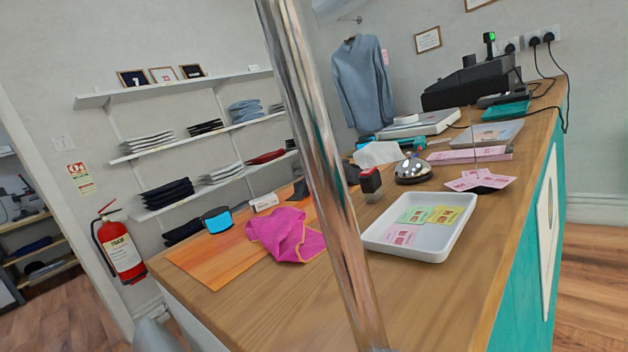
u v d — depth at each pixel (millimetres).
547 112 827
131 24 1774
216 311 356
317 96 144
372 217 488
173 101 1950
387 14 1975
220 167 2117
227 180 1899
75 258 3177
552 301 994
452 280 294
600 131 1471
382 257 367
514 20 1533
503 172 514
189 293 416
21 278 3028
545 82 1366
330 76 2513
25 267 3066
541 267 725
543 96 1062
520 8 1498
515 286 495
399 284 310
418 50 1921
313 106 143
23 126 1419
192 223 1772
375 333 182
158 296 1862
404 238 388
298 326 293
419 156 762
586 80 1434
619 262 1326
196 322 421
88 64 1619
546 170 847
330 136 151
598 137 1484
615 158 1471
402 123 1031
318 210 163
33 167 1444
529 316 608
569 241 1547
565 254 1466
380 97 2056
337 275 175
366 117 2209
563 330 1097
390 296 297
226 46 2242
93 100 1459
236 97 2302
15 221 2928
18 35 1420
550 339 930
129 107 1762
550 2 1415
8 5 1396
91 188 1621
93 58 1636
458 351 220
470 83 1276
